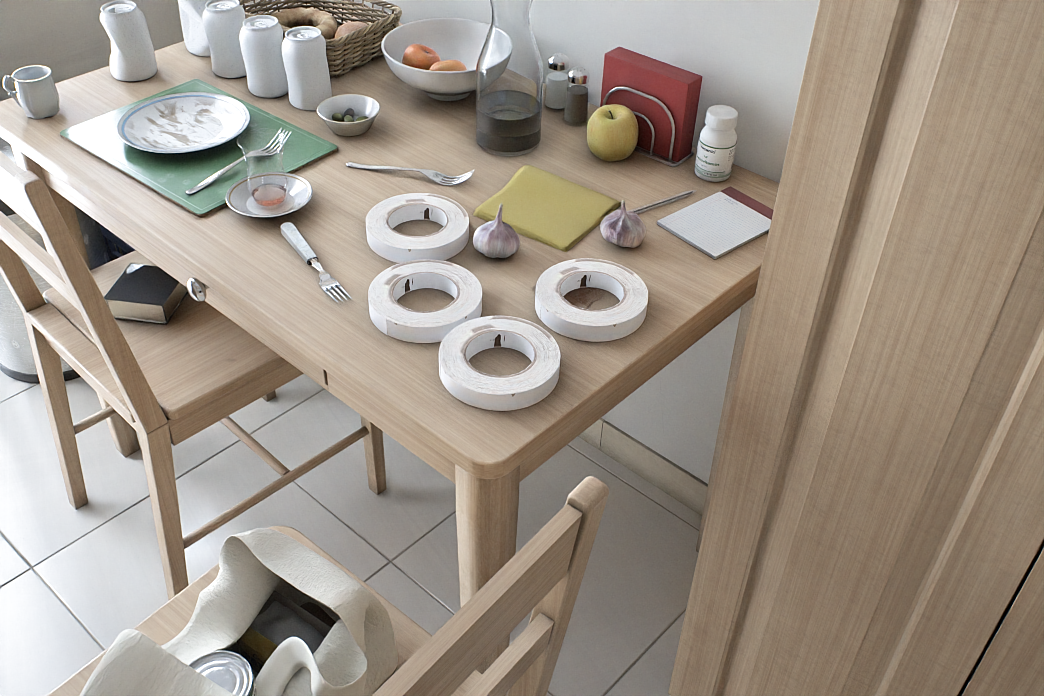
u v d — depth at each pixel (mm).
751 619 1353
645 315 1209
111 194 1392
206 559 1848
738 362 1584
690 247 1330
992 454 971
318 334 1172
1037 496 956
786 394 1114
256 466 2027
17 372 2184
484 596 755
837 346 1042
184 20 1721
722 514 1283
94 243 2118
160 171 1430
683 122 1451
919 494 1053
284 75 1612
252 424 2118
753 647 1373
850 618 1212
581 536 841
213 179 1408
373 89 1658
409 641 1196
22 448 2048
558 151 1517
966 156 852
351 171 1456
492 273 1274
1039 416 916
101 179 1421
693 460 1912
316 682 998
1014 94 802
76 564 1832
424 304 1221
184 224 1340
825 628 1251
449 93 1579
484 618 751
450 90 1564
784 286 1047
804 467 1153
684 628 1459
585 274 1242
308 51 1534
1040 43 772
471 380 1082
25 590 1786
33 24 2129
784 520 1218
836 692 1294
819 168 953
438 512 1948
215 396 1528
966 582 1063
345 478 2010
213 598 1088
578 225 1354
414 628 1210
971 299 910
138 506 1940
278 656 1071
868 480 1092
